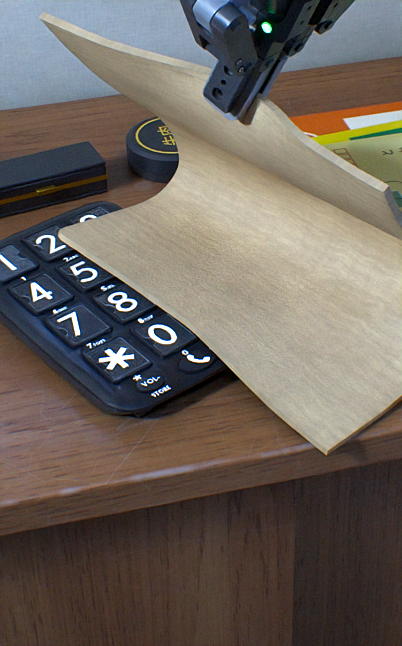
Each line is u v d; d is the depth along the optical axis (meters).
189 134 0.770
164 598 0.734
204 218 0.792
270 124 0.594
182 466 0.653
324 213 0.740
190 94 0.627
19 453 0.663
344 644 0.837
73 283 0.745
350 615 0.821
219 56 0.553
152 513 0.691
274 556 0.735
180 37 0.968
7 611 0.709
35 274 0.752
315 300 0.732
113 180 0.872
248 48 0.538
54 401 0.695
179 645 0.762
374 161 0.838
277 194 0.760
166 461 0.656
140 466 0.654
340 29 0.996
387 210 0.566
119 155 0.898
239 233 0.778
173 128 0.779
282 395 0.679
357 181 0.560
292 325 0.717
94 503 0.650
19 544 0.681
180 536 0.707
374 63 0.999
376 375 0.692
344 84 0.973
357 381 0.690
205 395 0.696
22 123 0.938
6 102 0.966
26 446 0.667
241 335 0.702
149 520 0.693
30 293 0.737
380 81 0.975
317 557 0.779
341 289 0.733
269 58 0.566
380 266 0.724
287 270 0.751
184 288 0.728
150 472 0.650
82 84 0.972
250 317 0.716
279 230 0.767
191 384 0.685
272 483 0.699
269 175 0.740
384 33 1.008
